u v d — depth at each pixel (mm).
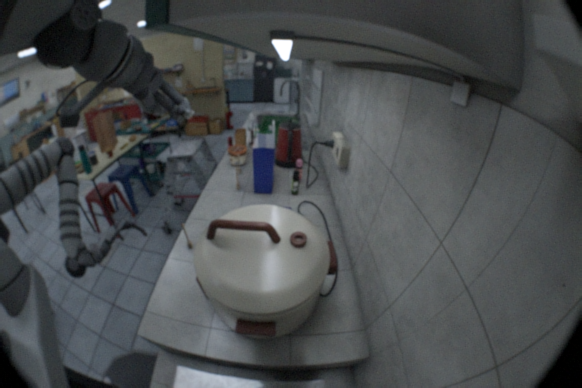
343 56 437
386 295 345
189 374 306
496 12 63
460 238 186
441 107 230
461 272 170
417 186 297
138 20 3536
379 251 413
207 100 3938
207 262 319
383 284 368
